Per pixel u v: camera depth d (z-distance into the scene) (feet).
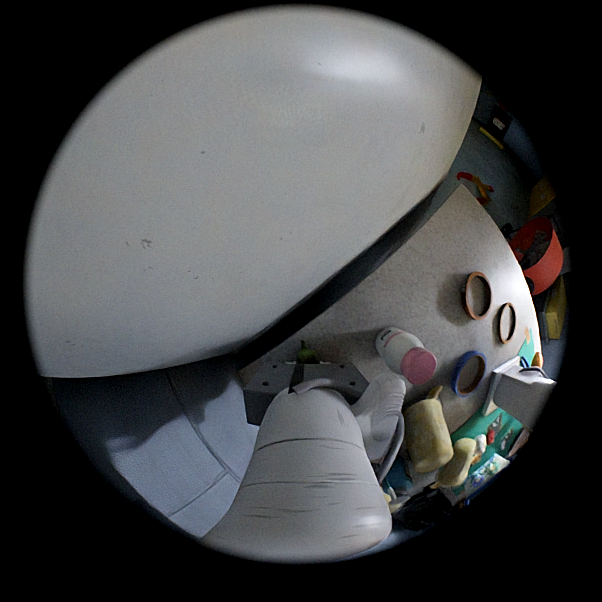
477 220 0.556
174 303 0.266
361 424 0.250
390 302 0.744
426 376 0.298
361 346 0.757
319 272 0.691
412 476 0.345
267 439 0.183
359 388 0.382
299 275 0.577
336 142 0.187
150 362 0.360
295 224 0.323
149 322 0.243
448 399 0.486
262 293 0.508
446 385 0.520
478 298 0.528
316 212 0.328
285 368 0.578
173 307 0.272
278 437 0.179
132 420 0.208
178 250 0.190
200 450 0.355
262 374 0.507
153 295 0.208
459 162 2.561
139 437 0.177
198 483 0.187
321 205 0.317
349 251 0.709
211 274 0.284
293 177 0.215
